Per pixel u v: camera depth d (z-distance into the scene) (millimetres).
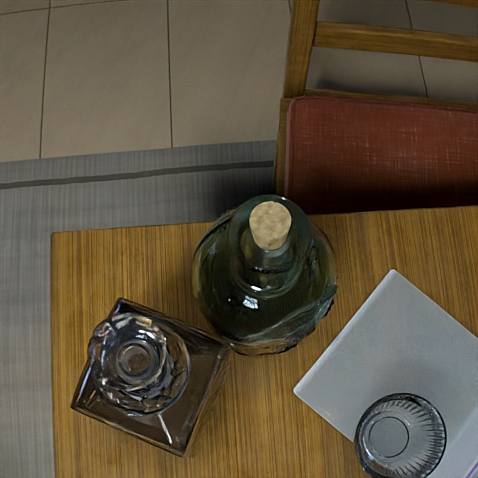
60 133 1639
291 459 691
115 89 1672
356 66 1689
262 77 1680
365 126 1098
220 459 692
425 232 761
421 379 713
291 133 1102
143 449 695
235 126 1641
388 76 1681
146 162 1609
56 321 734
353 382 714
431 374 715
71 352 724
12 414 1441
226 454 693
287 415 704
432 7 1747
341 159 1080
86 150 1625
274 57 1697
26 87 1678
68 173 1603
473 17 1740
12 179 1600
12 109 1661
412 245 757
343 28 985
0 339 1489
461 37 982
